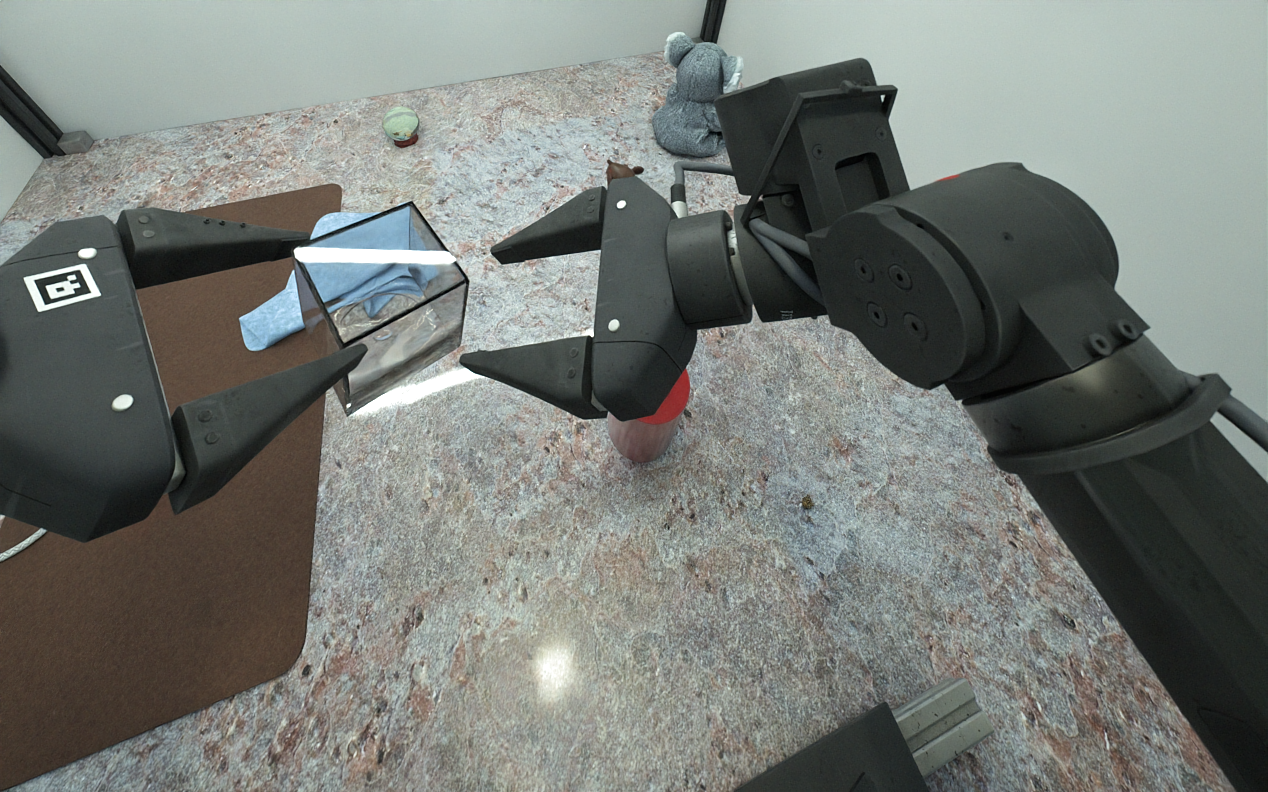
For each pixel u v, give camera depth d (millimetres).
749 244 240
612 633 452
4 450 165
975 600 479
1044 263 151
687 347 252
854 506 529
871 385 621
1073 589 488
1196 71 402
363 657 435
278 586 463
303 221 758
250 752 395
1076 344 140
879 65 706
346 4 851
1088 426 132
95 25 755
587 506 520
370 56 926
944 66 611
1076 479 134
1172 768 409
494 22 960
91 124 848
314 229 746
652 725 414
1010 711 428
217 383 587
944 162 634
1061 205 164
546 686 427
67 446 170
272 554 479
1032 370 146
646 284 253
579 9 1000
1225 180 397
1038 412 139
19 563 467
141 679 418
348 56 912
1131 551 125
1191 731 424
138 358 199
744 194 251
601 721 415
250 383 222
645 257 265
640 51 1120
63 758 387
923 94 646
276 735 402
